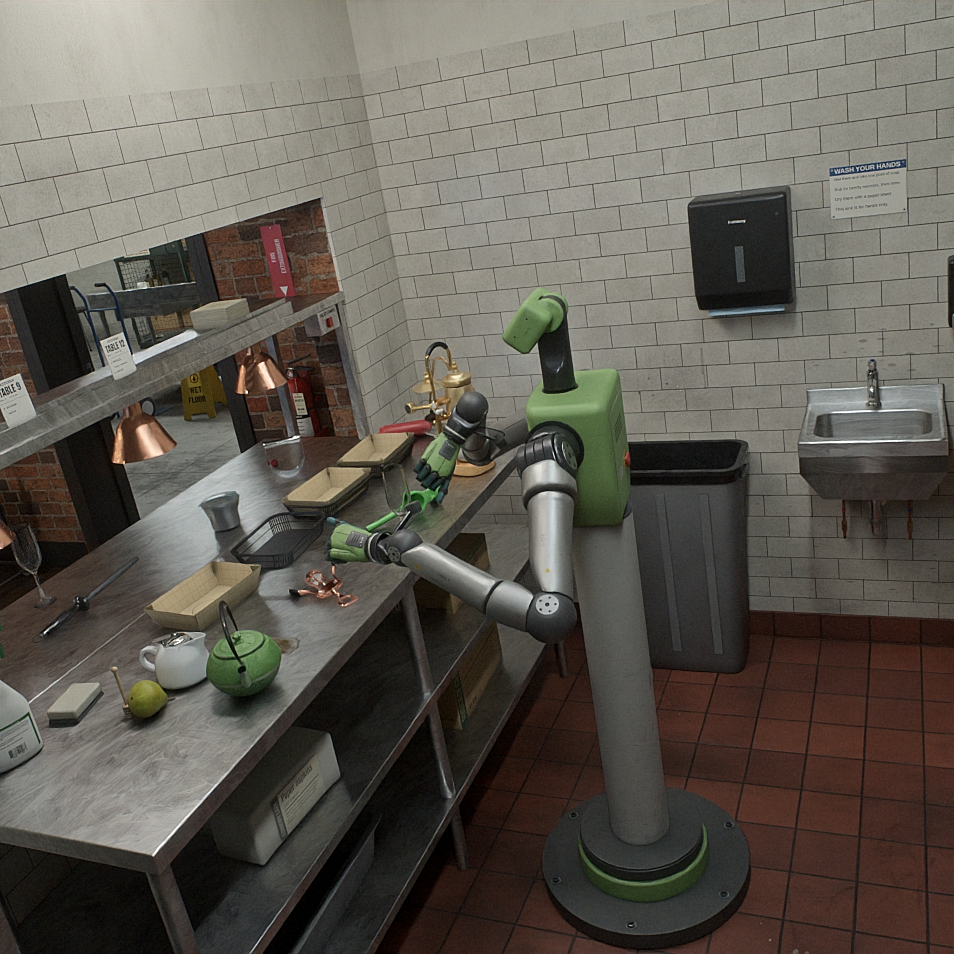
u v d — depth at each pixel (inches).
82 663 85.08
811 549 132.05
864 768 110.62
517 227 130.25
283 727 72.56
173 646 77.71
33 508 206.09
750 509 133.15
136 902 77.40
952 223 110.63
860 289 117.07
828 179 113.75
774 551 134.18
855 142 111.19
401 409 140.07
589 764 119.50
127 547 109.12
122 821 63.58
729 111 114.95
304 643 81.70
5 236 78.65
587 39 117.81
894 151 110.05
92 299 325.78
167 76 96.16
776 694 126.10
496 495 147.62
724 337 125.48
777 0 108.65
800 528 131.50
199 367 100.11
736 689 128.56
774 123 113.62
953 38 103.78
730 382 127.45
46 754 72.54
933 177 109.57
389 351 137.00
